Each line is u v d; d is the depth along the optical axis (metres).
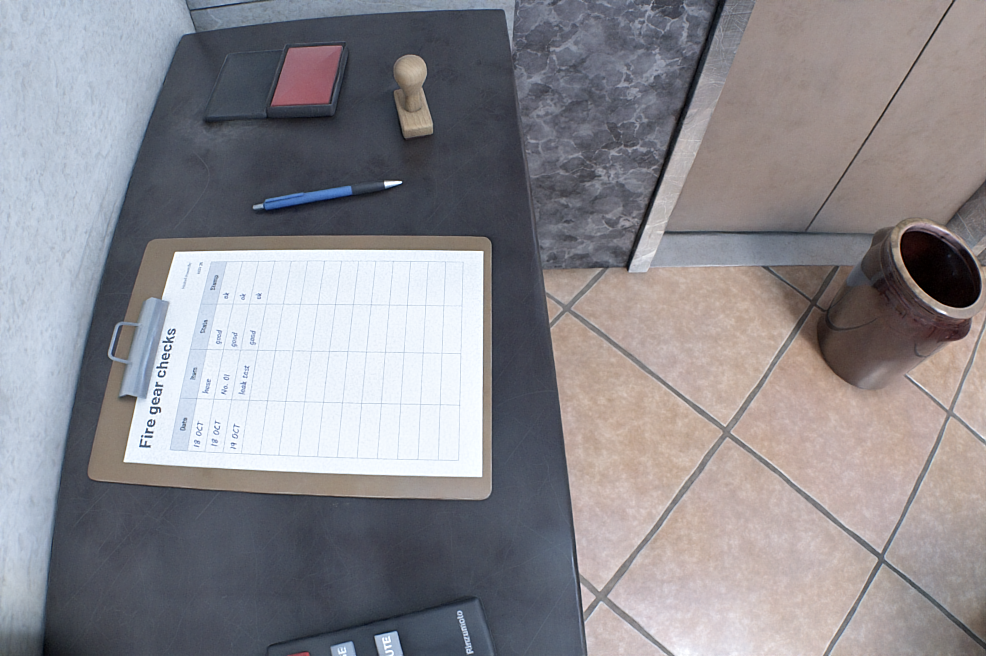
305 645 0.390
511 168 0.597
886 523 1.245
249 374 0.490
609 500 1.266
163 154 0.602
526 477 0.464
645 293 1.488
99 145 0.529
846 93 1.147
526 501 0.456
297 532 0.441
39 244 0.438
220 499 0.449
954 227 1.525
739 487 1.281
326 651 0.389
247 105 0.630
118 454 0.457
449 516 0.450
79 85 0.483
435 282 0.532
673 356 1.415
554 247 1.430
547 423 0.483
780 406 1.366
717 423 1.347
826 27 1.004
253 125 0.620
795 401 1.373
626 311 1.464
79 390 0.483
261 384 0.487
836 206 1.484
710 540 1.231
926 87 1.117
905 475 1.294
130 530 0.434
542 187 1.246
